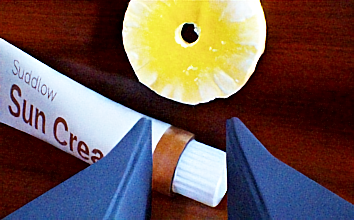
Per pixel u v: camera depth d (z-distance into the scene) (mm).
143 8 338
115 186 116
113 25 358
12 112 392
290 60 329
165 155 335
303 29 322
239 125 151
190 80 343
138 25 343
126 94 369
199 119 358
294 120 339
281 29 326
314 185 116
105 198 111
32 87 375
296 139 342
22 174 415
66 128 359
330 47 320
